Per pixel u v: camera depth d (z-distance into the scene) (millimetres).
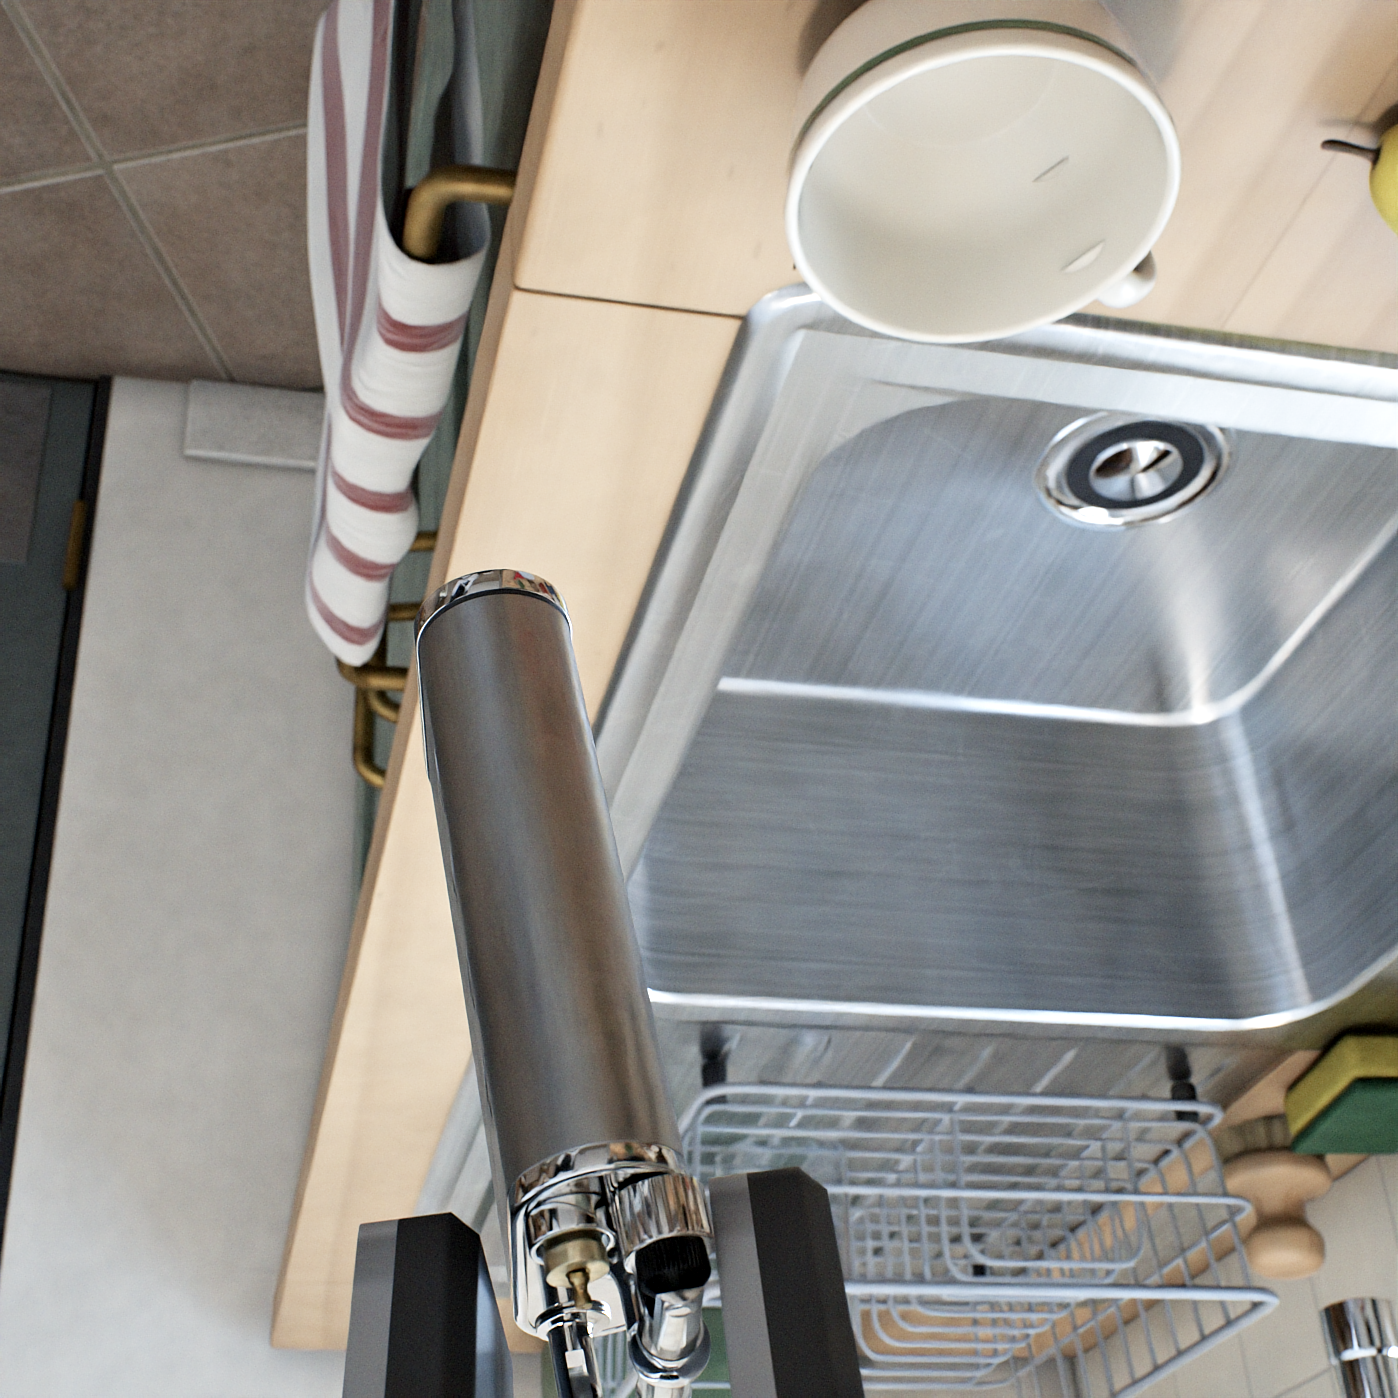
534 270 551
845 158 496
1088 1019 1007
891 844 1025
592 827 166
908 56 429
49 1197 1480
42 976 1567
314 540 890
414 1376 142
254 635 1775
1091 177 493
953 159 506
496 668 174
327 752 1730
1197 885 1055
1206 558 973
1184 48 499
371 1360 144
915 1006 986
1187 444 898
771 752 1034
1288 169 534
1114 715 1090
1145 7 488
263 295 1811
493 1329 157
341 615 858
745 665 1031
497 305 588
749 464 623
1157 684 1067
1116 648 1036
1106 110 484
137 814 1658
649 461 623
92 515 1802
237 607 1786
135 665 1732
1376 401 613
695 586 675
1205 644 1037
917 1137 1077
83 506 1796
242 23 1563
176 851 1649
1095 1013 1007
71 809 1647
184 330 1843
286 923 1637
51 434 1843
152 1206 1494
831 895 1004
